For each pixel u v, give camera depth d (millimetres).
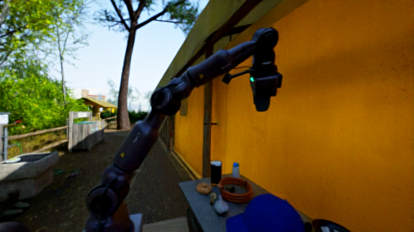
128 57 8576
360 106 670
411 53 545
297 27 951
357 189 672
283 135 1027
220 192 720
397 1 579
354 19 697
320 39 826
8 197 1500
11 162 1763
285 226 427
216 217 577
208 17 1079
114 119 11885
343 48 732
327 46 795
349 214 695
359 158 668
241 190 789
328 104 784
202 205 650
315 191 831
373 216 623
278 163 1059
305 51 902
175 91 350
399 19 574
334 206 749
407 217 544
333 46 770
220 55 325
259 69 347
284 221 432
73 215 1546
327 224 463
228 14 858
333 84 766
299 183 916
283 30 1046
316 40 845
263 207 467
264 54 325
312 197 845
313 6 864
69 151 3779
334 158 754
